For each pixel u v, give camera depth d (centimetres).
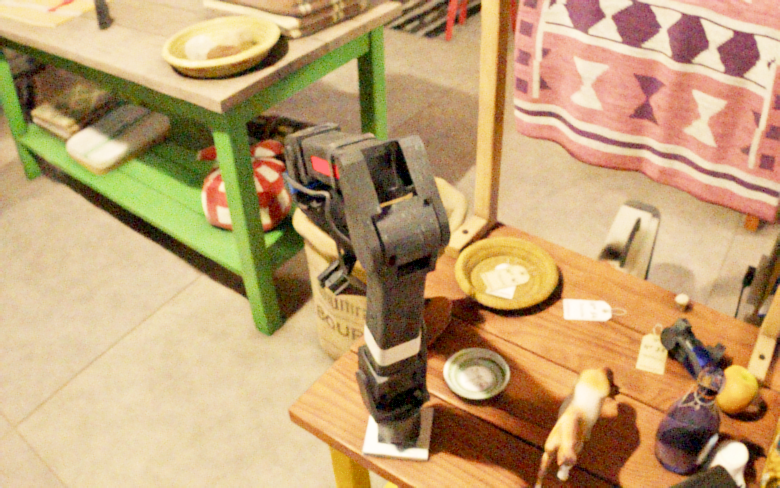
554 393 98.7
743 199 91.0
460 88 285.2
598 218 215.2
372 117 184.3
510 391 99.4
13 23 184.2
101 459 147.7
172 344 177.4
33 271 201.0
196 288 194.4
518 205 221.2
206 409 160.7
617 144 99.5
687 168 95.5
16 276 199.2
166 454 149.9
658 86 91.3
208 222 185.4
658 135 95.3
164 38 158.3
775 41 76.1
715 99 86.2
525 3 96.3
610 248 152.2
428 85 288.0
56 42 164.8
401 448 91.0
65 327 181.8
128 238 213.0
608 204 220.8
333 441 94.3
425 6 362.6
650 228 160.1
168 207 191.4
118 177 204.9
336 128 85.2
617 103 95.9
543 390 99.3
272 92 148.0
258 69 140.1
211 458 149.5
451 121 263.6
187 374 169.3
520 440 93.2
